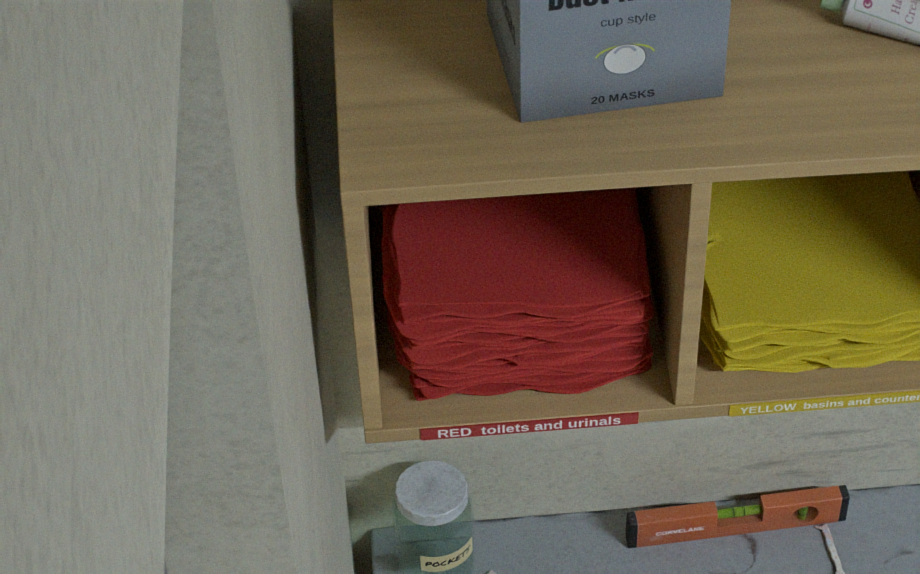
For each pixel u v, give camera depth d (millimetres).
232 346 955
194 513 1048
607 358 1578
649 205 1647
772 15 1510
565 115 1426
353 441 1959
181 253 905
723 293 1598
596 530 2066
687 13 1379
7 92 348
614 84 1414
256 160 1015
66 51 418
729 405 1592
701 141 1413
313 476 1371
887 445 2060
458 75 1457
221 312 937
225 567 1086
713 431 2010
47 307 376
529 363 1563
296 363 1263
